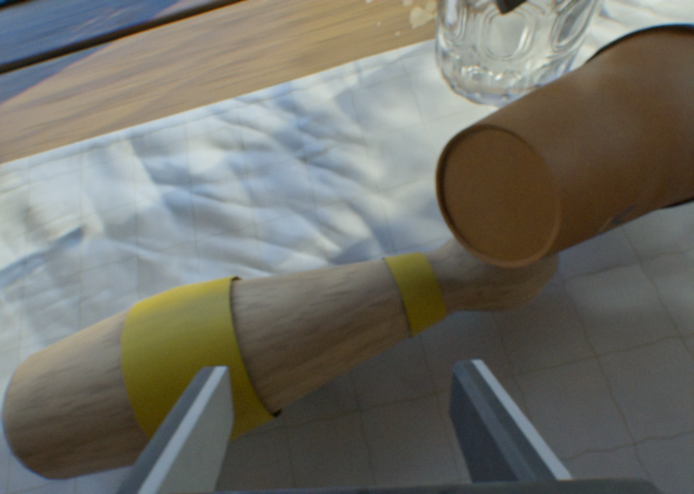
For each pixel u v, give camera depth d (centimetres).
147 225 24.4
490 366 19.1
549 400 18.2
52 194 26.2
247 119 26.0
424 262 17.0
